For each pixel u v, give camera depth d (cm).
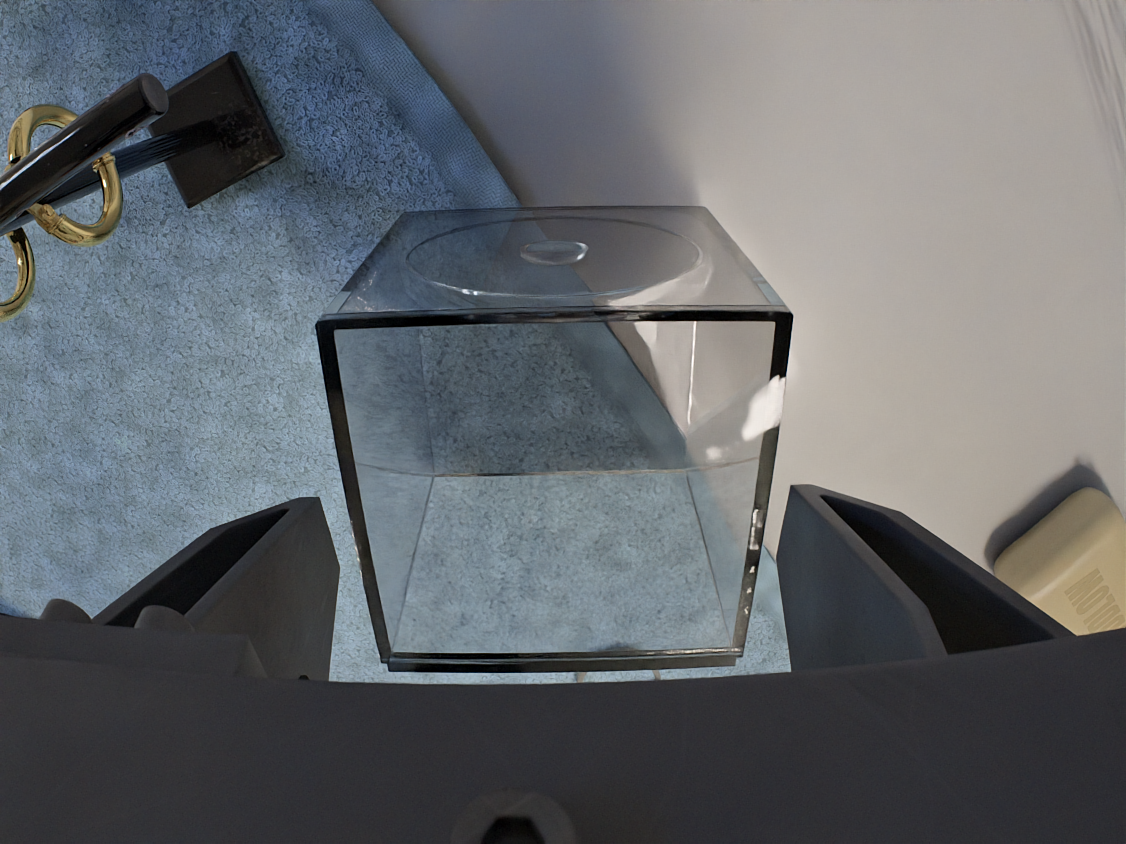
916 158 18.1
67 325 19.6
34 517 23.1
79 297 19.2
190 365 20.4
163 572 8.4
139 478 22.2
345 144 17.5
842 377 21.2
